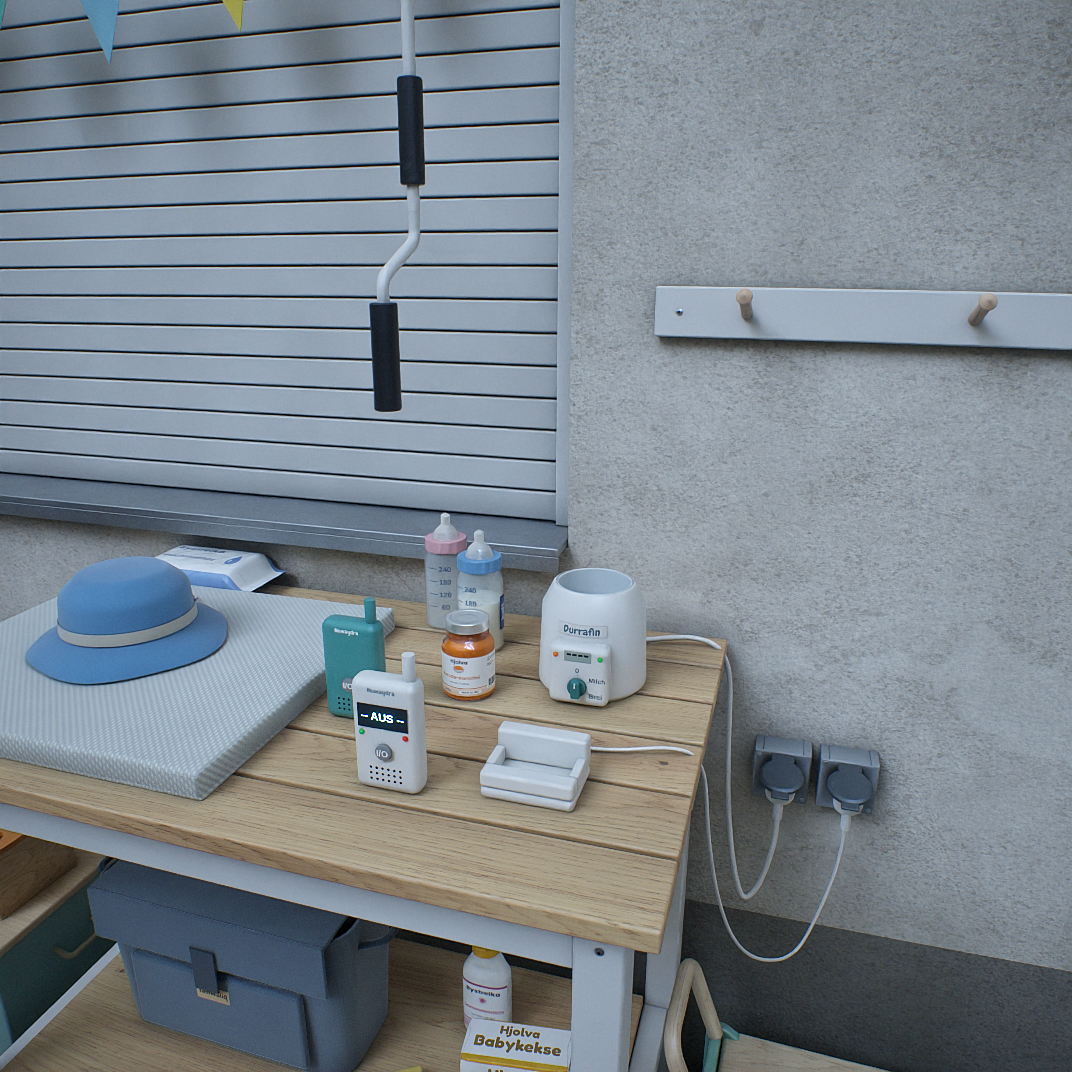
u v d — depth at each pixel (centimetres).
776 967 128.1
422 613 122.2
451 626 95.7
